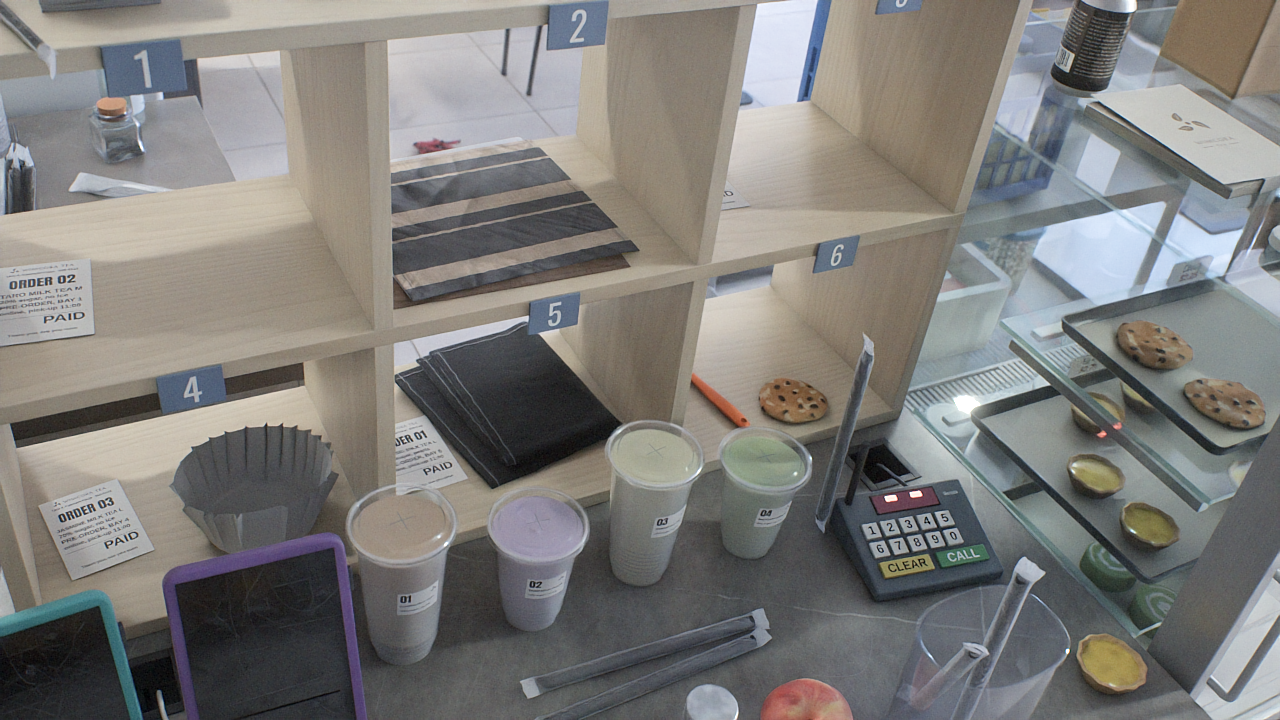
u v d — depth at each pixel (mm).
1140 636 1555
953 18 1248
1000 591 1282
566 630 1179
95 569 1153
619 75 1237
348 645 979
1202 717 1177
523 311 1102
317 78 1031
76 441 1288
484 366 1438
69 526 1192
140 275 1065
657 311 1269
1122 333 1351
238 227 1141
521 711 1101
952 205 1307
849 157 1389
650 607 1213
